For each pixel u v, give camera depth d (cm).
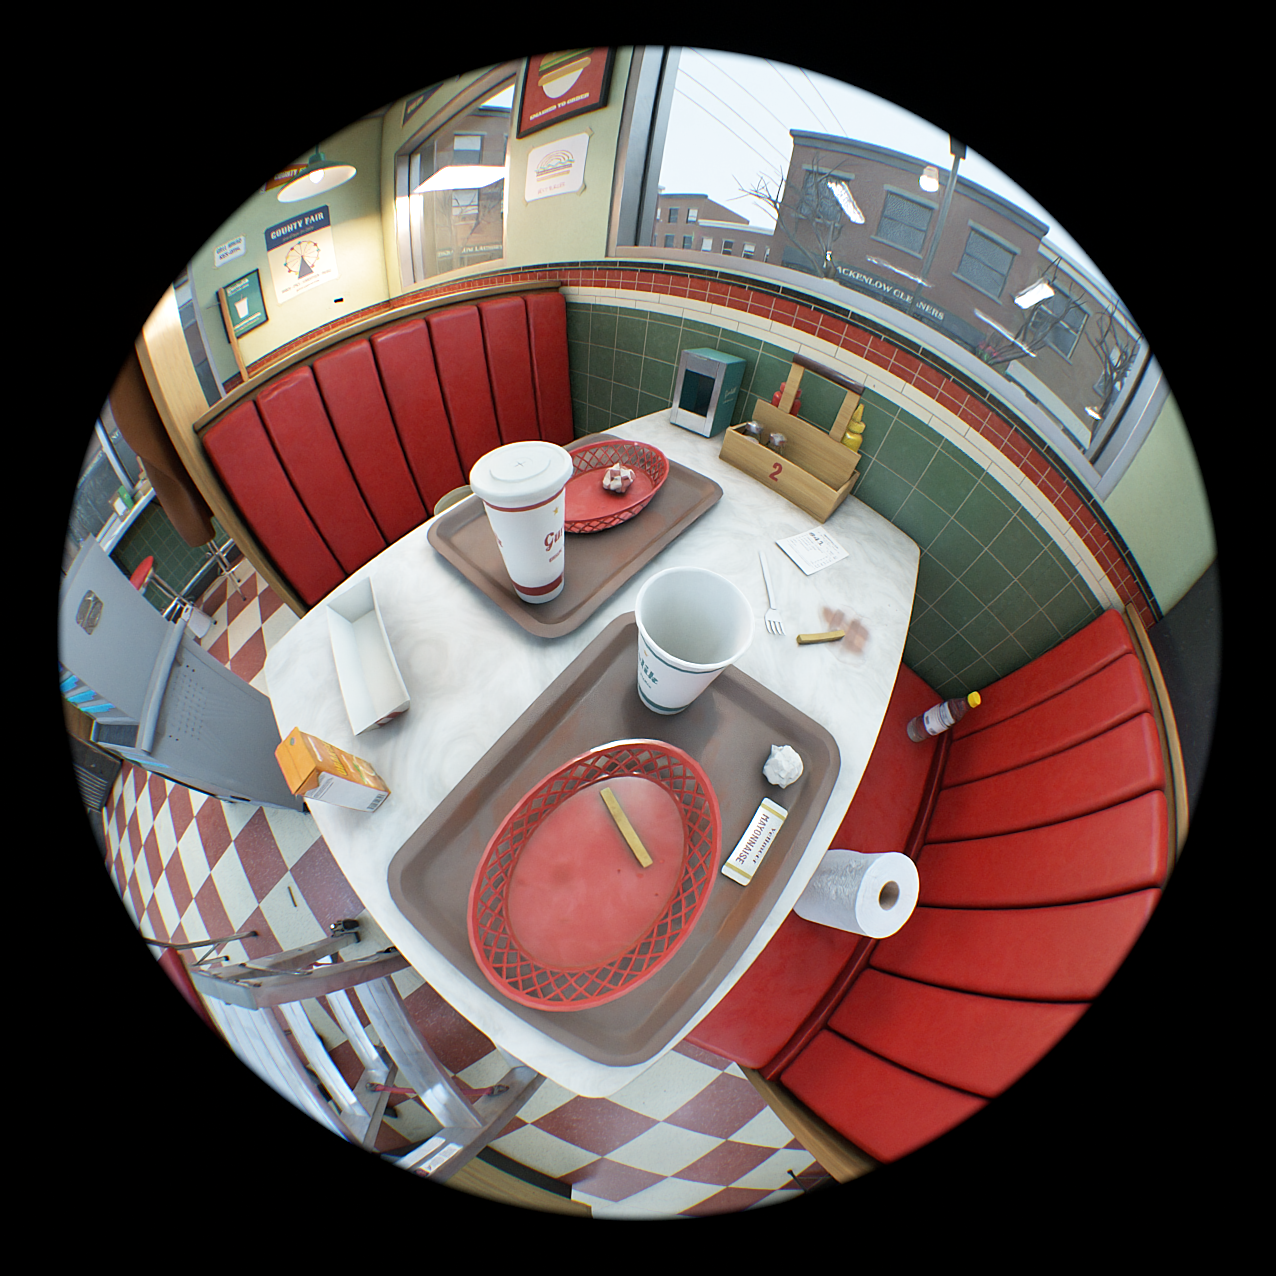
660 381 78.0
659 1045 15.2
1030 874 20.3
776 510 56.4
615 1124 30.0
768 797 30.6
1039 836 23.2
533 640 37.7
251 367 69.6
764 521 54.1
